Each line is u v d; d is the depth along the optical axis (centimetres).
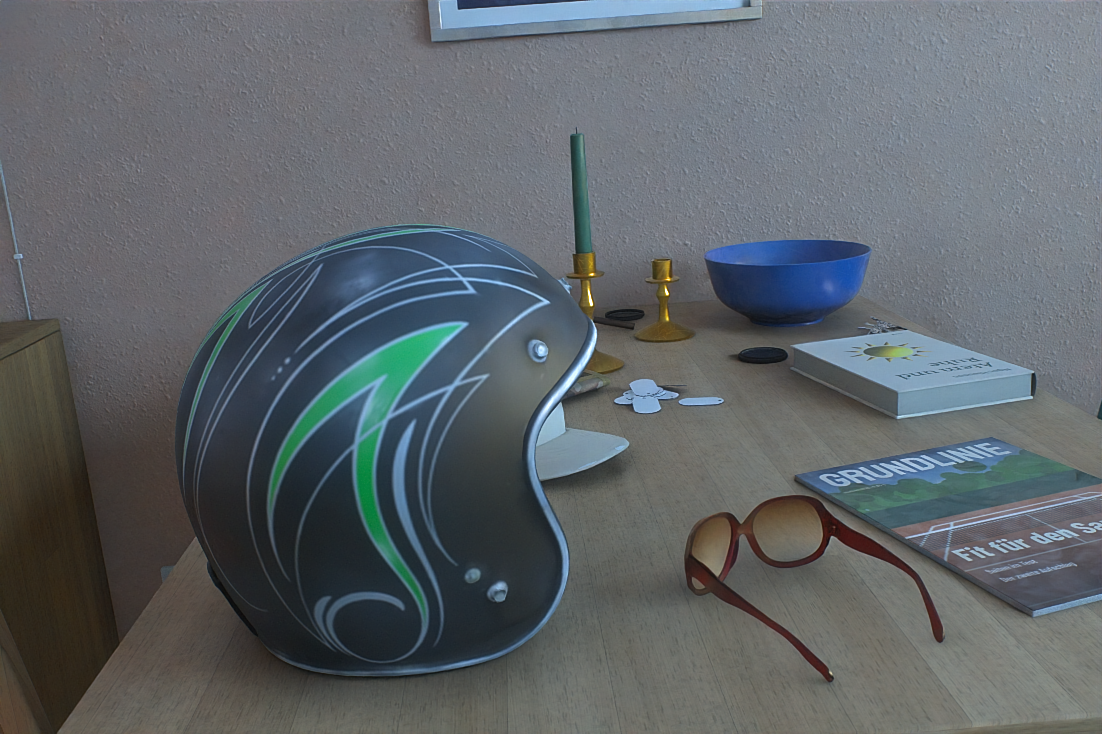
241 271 172.6
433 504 58.6
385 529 58.5
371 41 164.4
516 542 61.7
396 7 163.3
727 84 168.0
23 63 163.3
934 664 61.4
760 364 130.9
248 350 59.9
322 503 57.9
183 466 62.9
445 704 61.0
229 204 169.9
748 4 164.3
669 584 73.9
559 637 67.6
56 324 170.6
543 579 64.0
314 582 60.1
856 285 146.9
